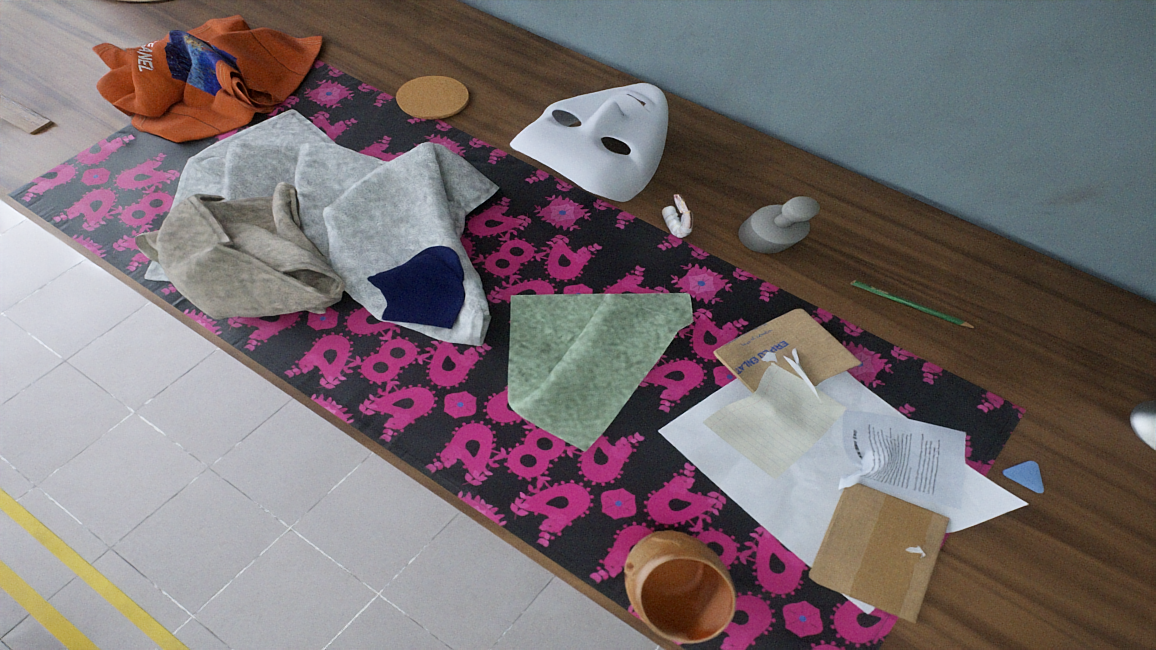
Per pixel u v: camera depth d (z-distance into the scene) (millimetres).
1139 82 247
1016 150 318
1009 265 370
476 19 468
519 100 429
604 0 390
